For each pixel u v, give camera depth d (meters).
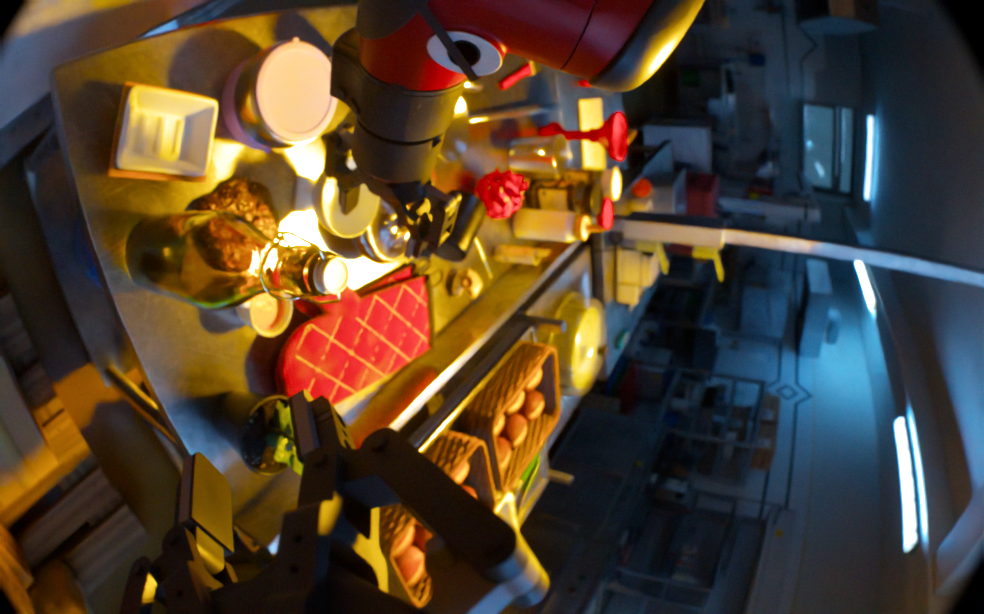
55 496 0.925
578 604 2.591
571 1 0.241
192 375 0.526
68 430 0.884
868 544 2.938
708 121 4.919
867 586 2.601
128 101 0.358
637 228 1.504
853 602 2.540
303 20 0.569
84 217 0.381
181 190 0.480
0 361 0.592
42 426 0.821
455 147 0.908
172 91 0.399
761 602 2.691
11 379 0.616
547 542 3.034
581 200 1.213
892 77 3.646
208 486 0.153
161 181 0.455
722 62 6.086
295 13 0.554
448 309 0.982
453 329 0.978
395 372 0.868
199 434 0.539
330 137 0.429
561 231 1.094
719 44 6.228
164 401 0.493
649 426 3.872
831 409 4.484
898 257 1.092
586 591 2.665
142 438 1.211
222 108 0.500
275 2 1.355
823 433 4.226
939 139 2.561
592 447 3.788
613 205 1.546
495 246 1.104
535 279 1.123
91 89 0.348
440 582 0.098
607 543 2.963
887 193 4.391
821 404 4.594
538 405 1.198
